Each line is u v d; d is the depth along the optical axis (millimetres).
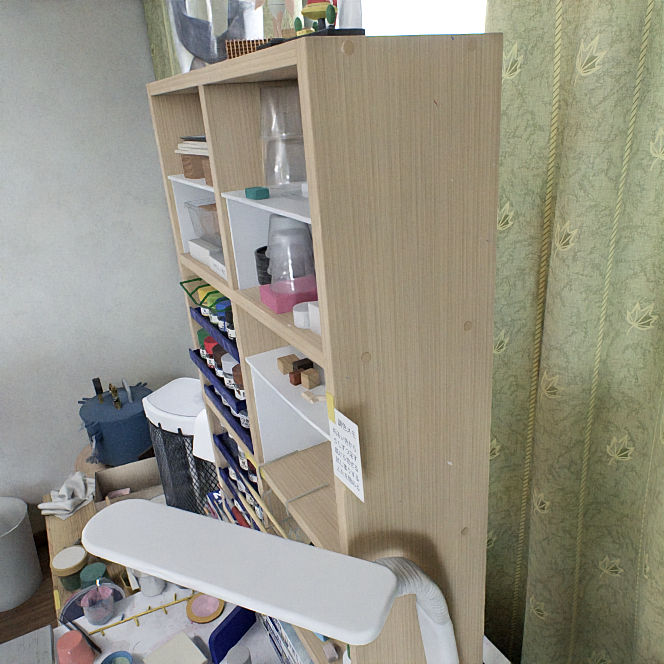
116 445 1706
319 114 359
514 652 919
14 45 1595
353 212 392
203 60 630
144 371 2060
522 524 821
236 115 546
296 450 694
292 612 411
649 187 525
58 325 1871
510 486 804
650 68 486
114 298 1932
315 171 369
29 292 1799
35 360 1868
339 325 414
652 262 544
